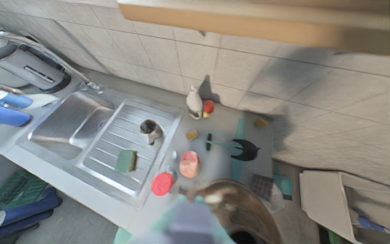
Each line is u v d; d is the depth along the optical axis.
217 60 0.335
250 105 0.479
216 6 0.106
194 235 0.059
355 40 0.085
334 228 0.713
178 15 0.113
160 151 0.464
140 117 0.551
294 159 0.939
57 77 0.630
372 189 0.823
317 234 0.917
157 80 0.564
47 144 0.545
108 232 0.983
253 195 0.254
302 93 0.335
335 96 0.306
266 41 0.247
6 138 0.527
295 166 1.131
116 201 0.393
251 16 0.095
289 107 0.407
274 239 0.204
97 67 0.675
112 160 0.462
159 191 0.289
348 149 0.518
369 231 0.782
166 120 0.536
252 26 0.100
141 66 0.503
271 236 0.205
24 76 0.544
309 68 0.266
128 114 0.562
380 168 0.571
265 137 0.473
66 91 0.650
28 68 0.533
